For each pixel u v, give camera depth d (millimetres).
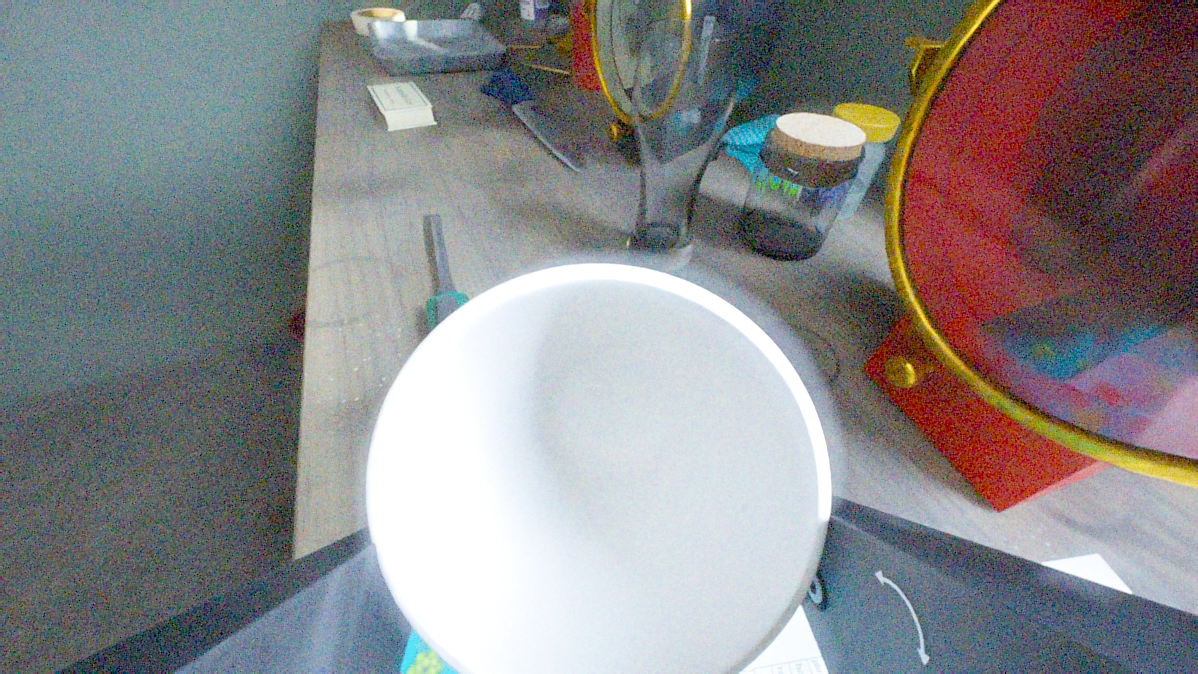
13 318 1105
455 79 691
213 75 948
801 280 358
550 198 436
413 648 172
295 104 1041
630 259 368
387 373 271
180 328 1294
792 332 314
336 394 259
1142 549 215
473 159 491
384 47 798
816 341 309
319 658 56
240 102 997
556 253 370
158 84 923
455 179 455
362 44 814
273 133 1062
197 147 1021
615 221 411
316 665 55
